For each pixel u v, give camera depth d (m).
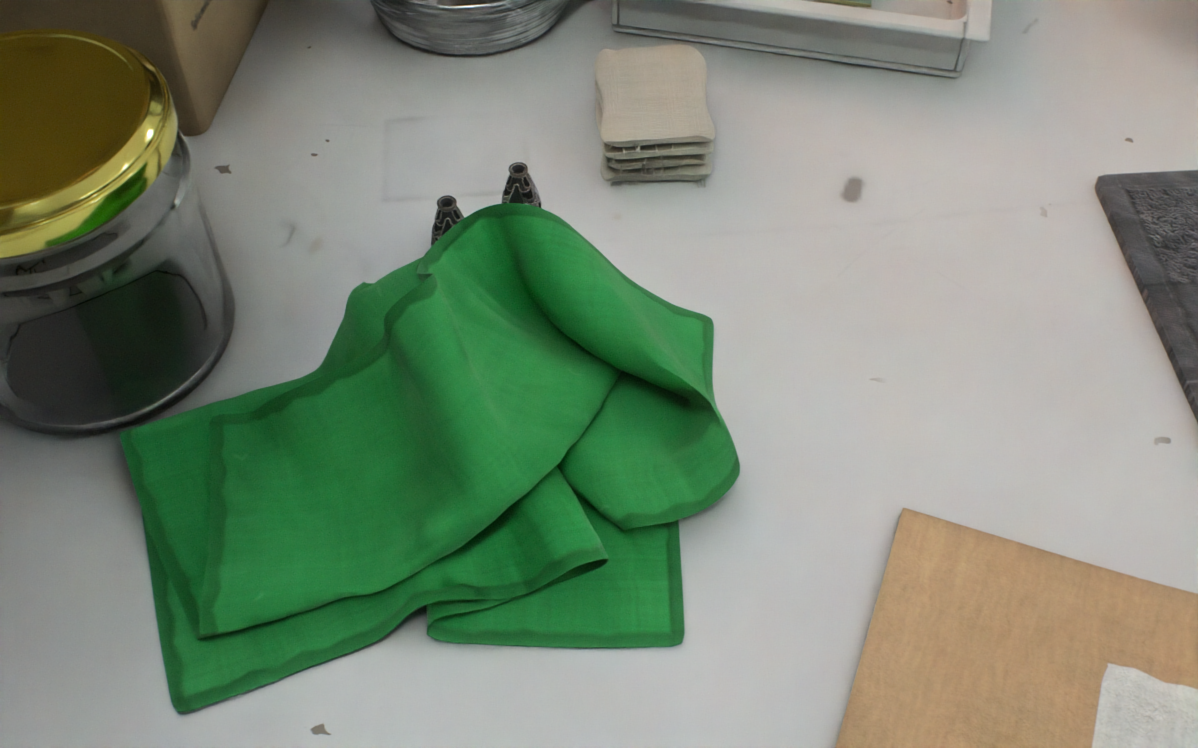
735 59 0.499
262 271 0.430
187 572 0.354
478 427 0.337
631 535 0.361
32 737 0.327
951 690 0.328
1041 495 0.369
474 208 0.448
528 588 0.346
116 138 0.333
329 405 0.369
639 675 0.335
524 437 0.345
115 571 0.357
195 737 0.326
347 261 0.433
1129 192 0.443
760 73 0.494
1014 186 0.452
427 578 0.344
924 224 0.440
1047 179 0.454
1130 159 0.460
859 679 0.330
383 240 0.439
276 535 0.358
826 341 0.407
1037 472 0.374
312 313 0.418
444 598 0.339
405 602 0.341
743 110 0.480
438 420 0.340
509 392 0.361
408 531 0.349
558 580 0.351
